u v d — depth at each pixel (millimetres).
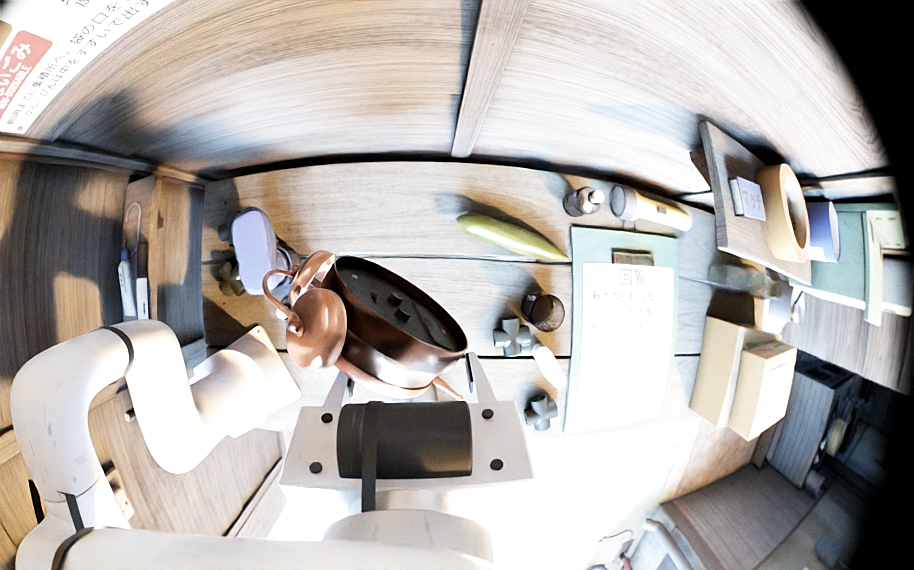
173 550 62
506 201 505
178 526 497
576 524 1365
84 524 115
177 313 582
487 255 522
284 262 482
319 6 145
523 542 1395
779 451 1004
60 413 125
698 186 389
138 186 375
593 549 1395
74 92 110
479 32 168
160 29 105
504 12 137
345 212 524
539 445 1303
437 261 528
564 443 1296
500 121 364
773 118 84
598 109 264
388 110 353
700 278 493
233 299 558
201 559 62
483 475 150
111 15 53
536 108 311
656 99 197
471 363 251
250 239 429
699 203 492
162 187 479
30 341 210
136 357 245
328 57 220
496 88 270
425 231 522
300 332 213
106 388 365
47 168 190
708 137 177
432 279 533
